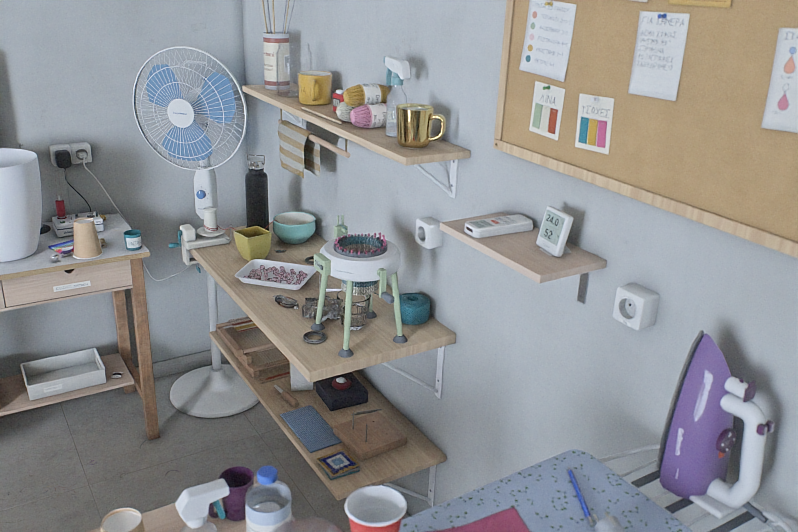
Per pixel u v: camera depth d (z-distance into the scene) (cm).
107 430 278.5
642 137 130.1
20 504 240.3
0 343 275.9
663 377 137.0
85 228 236.1
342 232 188.9
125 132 273.3
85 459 262.4
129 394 301.2
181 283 305.4
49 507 239.6
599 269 146.2
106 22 257.3
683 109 122.1
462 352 192.4
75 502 242.2
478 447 193.5
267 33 233.6
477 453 194.4
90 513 237.8
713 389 115.5
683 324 131.2
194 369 321.0
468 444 197.4
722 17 113.5
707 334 117.0
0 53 244.0
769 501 122.4
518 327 170.9
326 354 180.5
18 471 255.1
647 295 133.8
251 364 244.5
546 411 167.4
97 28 256.5
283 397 230.1
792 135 107.3
